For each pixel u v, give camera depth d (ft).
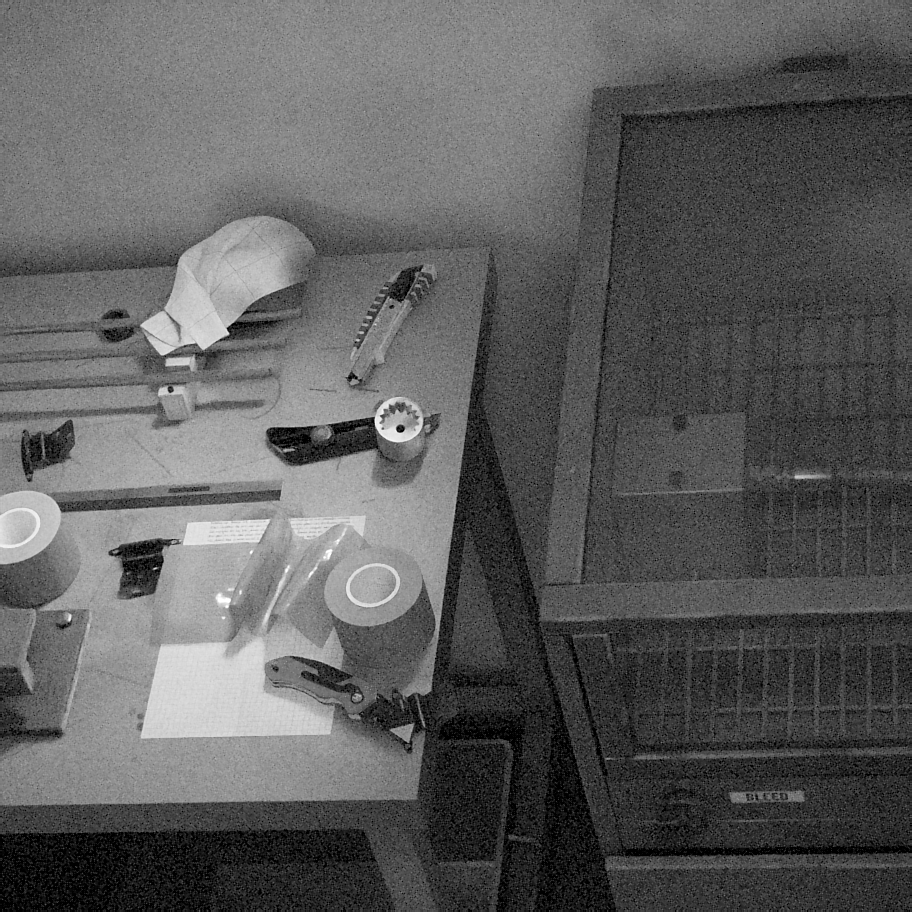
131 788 7.016
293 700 7.104
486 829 9.864
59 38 7.795
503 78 7.730
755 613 6.171
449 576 7.331
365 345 7.917
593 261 7.065
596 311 6.937
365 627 6.971
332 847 10.079
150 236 8.422
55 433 7.948
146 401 7.989
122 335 8.182
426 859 7.467
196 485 7.708
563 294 8.426
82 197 8.316
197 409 7.923
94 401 8.034
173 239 8.422
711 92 7.427
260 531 7.538
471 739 9.486
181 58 7.805
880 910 7.085
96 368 8.130
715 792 6.811
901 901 7.037
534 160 7.976
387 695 7.056
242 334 8.103
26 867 10.472
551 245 8.257
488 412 8.923
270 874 10.203
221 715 7.118
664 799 6.864
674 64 7.616
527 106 7.806
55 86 7.950
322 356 7.969
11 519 7.524
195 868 10.027
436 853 10.025
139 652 7.328
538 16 7.529
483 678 10.169
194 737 7.086
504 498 8.870
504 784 9.325
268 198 8.229
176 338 7.956
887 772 6.629
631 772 6.756
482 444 8.555
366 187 8.144
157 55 7.806
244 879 10.211
